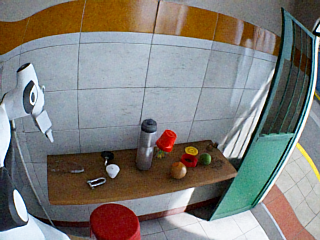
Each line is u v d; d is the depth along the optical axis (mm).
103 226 1069
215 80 1120
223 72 1110
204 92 1136
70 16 696
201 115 1217
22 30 586
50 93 840
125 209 1208
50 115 892
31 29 628
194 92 1114
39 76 777
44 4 581
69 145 1014
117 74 916
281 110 1498
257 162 1398
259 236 1496
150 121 914
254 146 1288
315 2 866
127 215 1175
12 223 192
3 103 468
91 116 978
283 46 924
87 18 733
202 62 1032
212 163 1154
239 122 1376
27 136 890
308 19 923
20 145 894
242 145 1533
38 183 1062
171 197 1563
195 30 925
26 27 596
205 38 965
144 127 911
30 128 878
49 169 891
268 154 1388
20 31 579
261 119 1160
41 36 683
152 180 990
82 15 718
